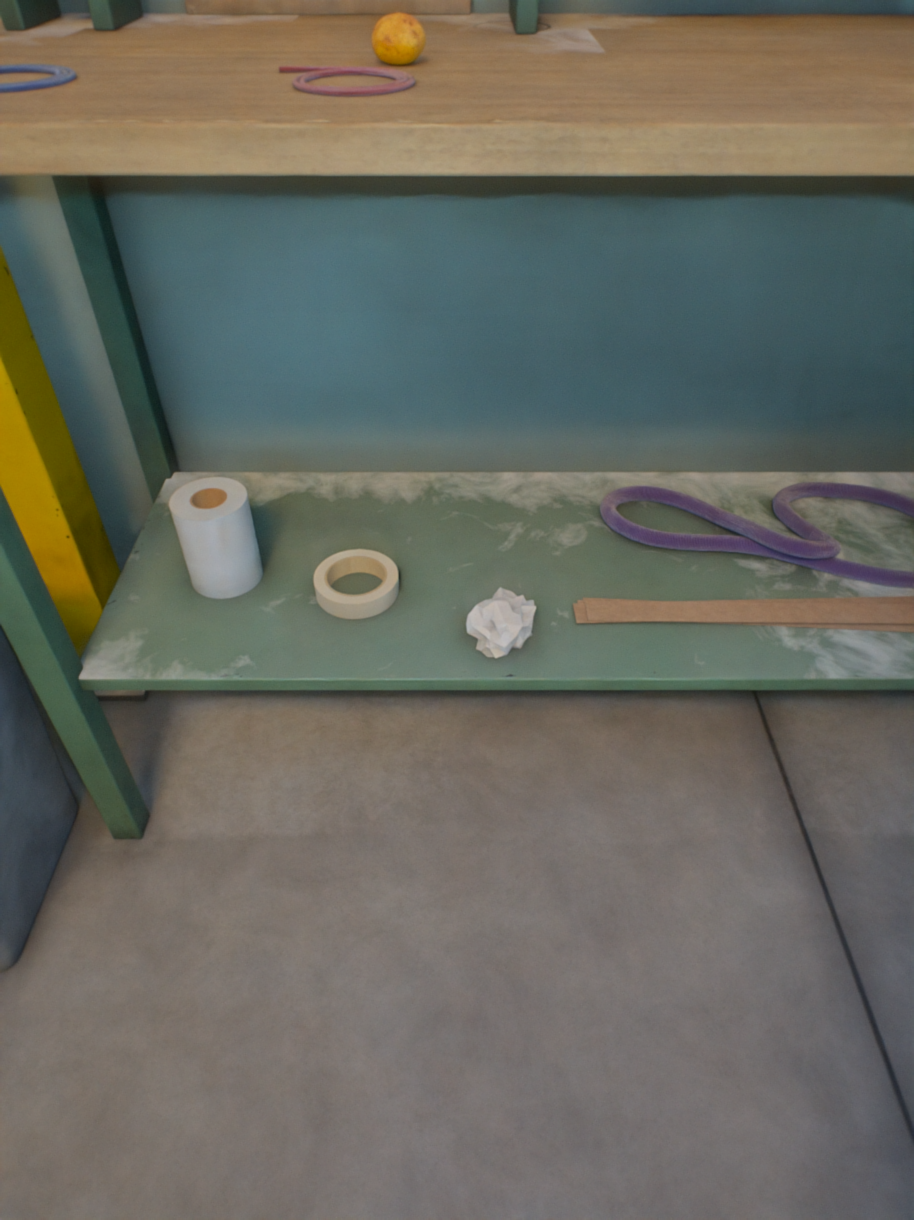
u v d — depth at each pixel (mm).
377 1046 903
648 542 1077
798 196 989
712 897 1034
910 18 840
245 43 718
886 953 981
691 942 991
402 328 1100
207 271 1049
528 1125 846
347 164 510
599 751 1204
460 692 1290
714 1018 925
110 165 511
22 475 1027
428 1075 881
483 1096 866
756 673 915
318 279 1056
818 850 1083
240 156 507
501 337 1109
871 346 1119
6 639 915
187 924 1007
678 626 972
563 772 1176
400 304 1078
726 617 978
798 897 1034
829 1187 807
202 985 952
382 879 1052
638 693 1289
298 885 1045
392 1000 940
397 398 1171
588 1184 809
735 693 1289
